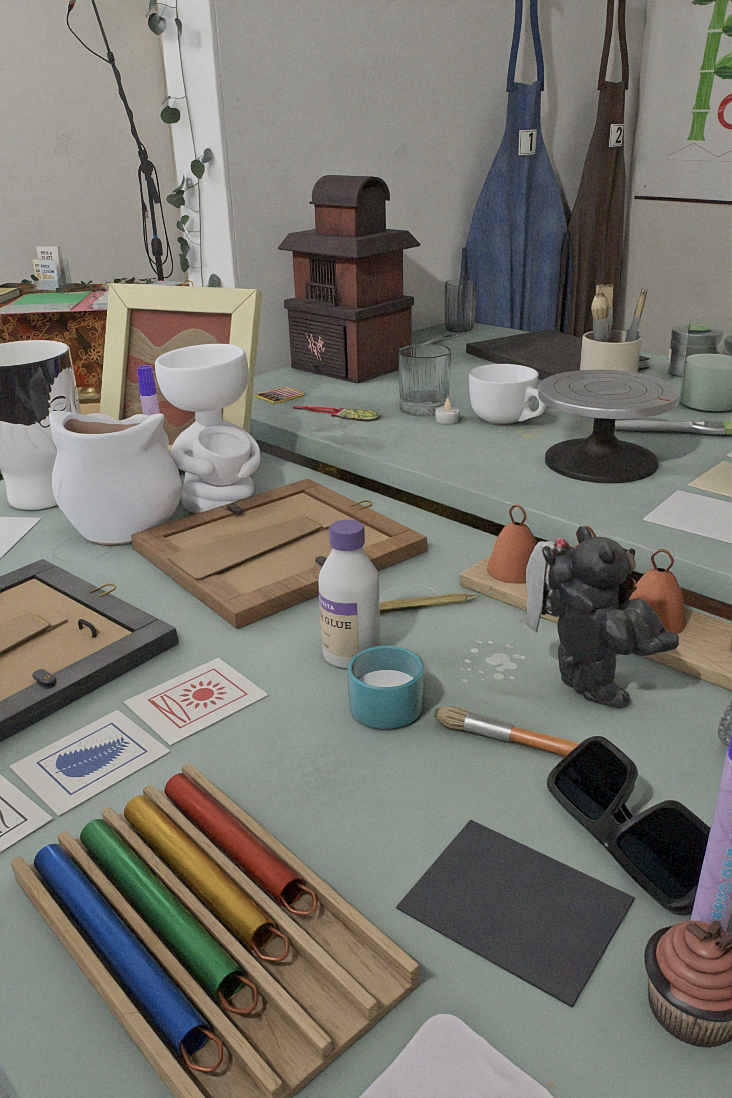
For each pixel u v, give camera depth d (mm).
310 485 1215
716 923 508
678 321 2430
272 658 876
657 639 744
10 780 725
